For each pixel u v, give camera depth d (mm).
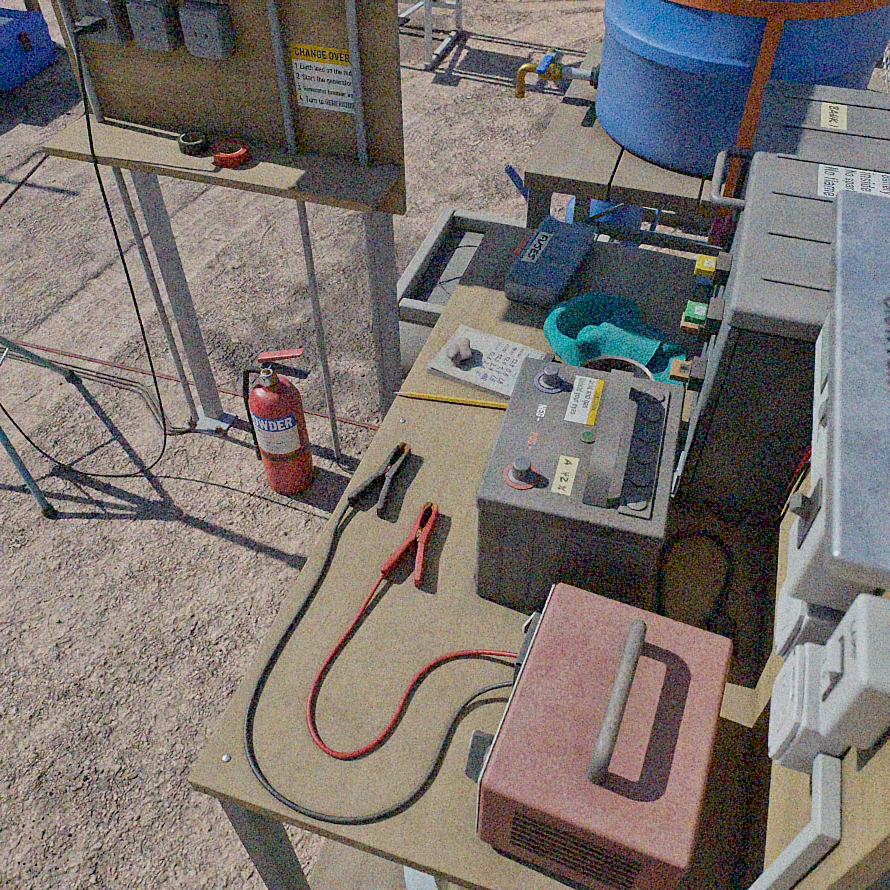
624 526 741
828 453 411
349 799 744
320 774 760
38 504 1905
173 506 1901
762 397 824
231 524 1865
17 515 1883
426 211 2776
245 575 1770
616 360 1048
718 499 944
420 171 2961
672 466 791
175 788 1461
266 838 873
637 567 776
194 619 1696
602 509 754
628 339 1140
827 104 1042
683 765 630
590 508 755
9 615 1702
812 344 765
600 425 776
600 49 1960
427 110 3294
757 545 938
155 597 1732
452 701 809
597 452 752
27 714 1555
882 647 437
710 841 720
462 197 2838
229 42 1306
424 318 2031
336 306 2418
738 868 705
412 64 3603
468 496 988
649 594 893
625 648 654
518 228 1390
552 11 4035
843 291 490
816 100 1049
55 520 1873
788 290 774
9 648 1650
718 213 1494
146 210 1663
